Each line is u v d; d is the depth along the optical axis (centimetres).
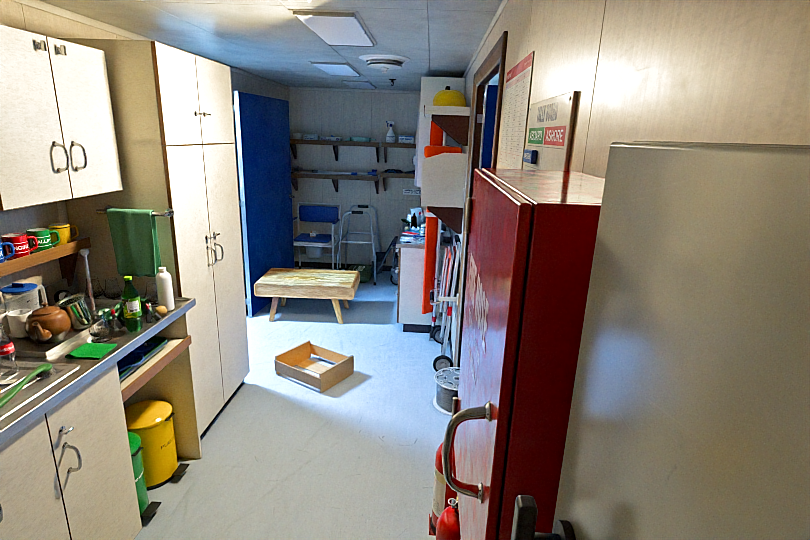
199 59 236.6
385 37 250.3
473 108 278.1
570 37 85.5
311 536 206.0
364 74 412.7
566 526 33.3
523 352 41.0
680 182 21.3
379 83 482.6
